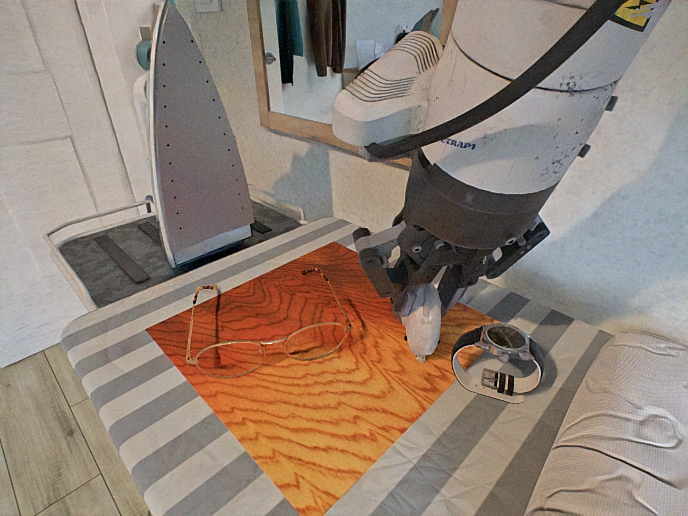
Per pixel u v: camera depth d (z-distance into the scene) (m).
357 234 0.253
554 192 0.421
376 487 0.255
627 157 0.364
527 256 0.470
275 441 0.283
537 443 0.281
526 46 0.133
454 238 0.211
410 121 0.193
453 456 0.273
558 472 0.209
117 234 0.587
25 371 1.514
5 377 1.489
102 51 1.441
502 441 0.282
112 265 0.512
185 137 0.428
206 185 0.465
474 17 0.141
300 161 0.715
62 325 1.626
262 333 0.381
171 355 0.356
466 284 0.303
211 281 0.459
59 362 1.554
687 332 0.381
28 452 1.228
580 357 0.352
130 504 1.094
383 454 0.274
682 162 0.338
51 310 1.576
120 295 0.455
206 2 0.720
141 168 1.678
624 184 0.374
